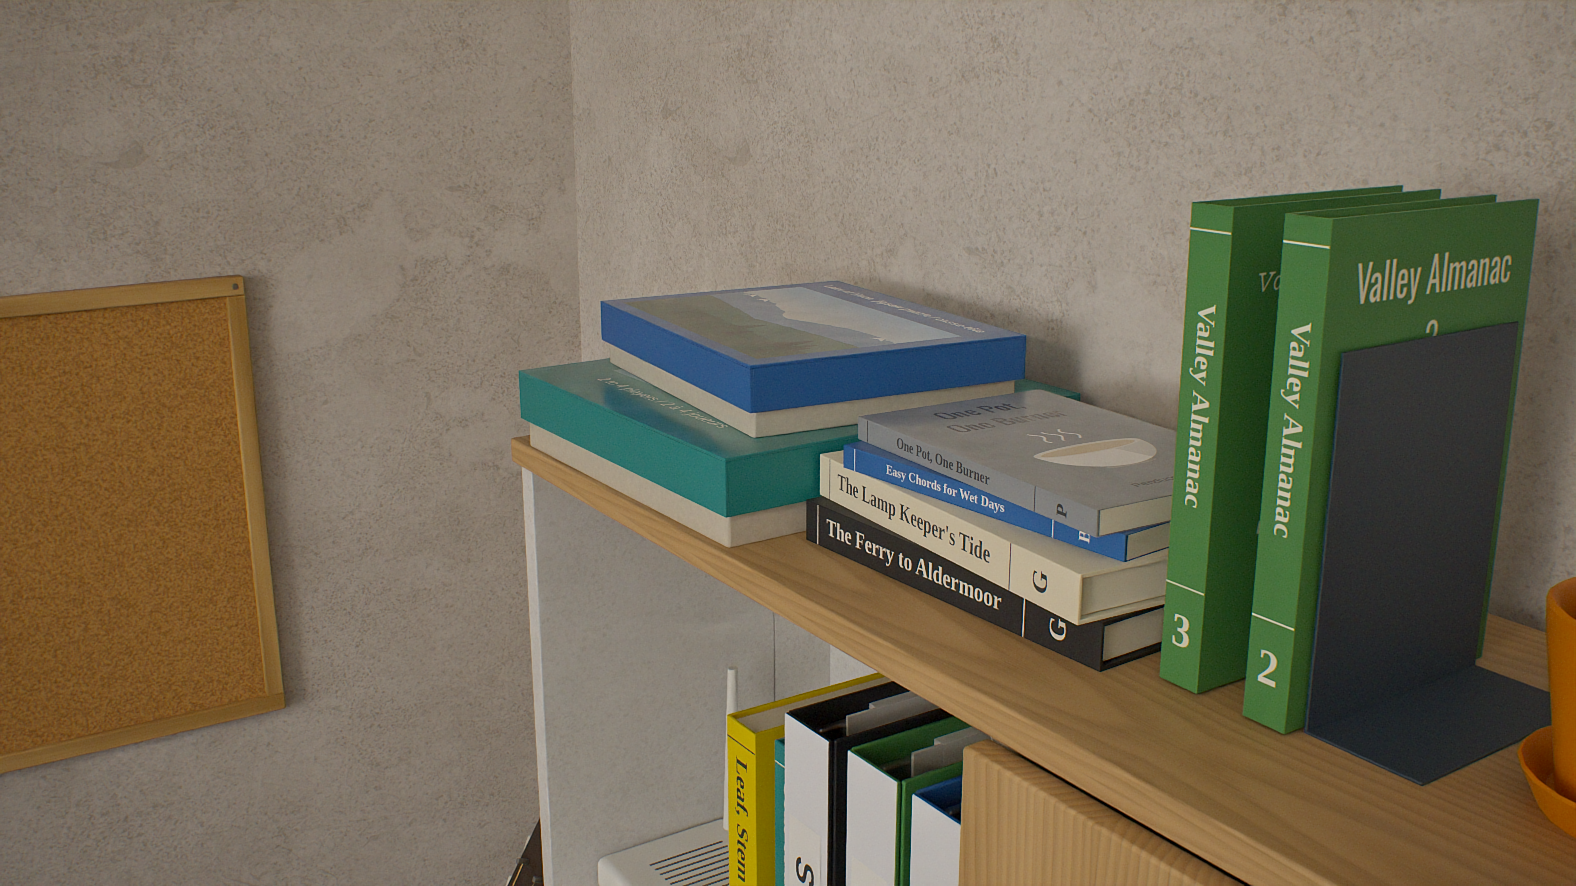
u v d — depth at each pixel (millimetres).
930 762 777
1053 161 979
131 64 1330
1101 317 962
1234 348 604
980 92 1029
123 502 1398
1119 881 571
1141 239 923
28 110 1292
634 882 1116
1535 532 728
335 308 1482
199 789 1511
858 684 937
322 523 1523
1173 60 880
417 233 1511
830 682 1248
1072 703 636
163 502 1419
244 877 1558
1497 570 749
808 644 1228
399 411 1542
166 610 1442
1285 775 572
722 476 817
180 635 1455
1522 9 695
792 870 814
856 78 1147
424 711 1632
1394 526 607
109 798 1462
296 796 1571
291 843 1579
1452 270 597
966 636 708
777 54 1233
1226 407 610
